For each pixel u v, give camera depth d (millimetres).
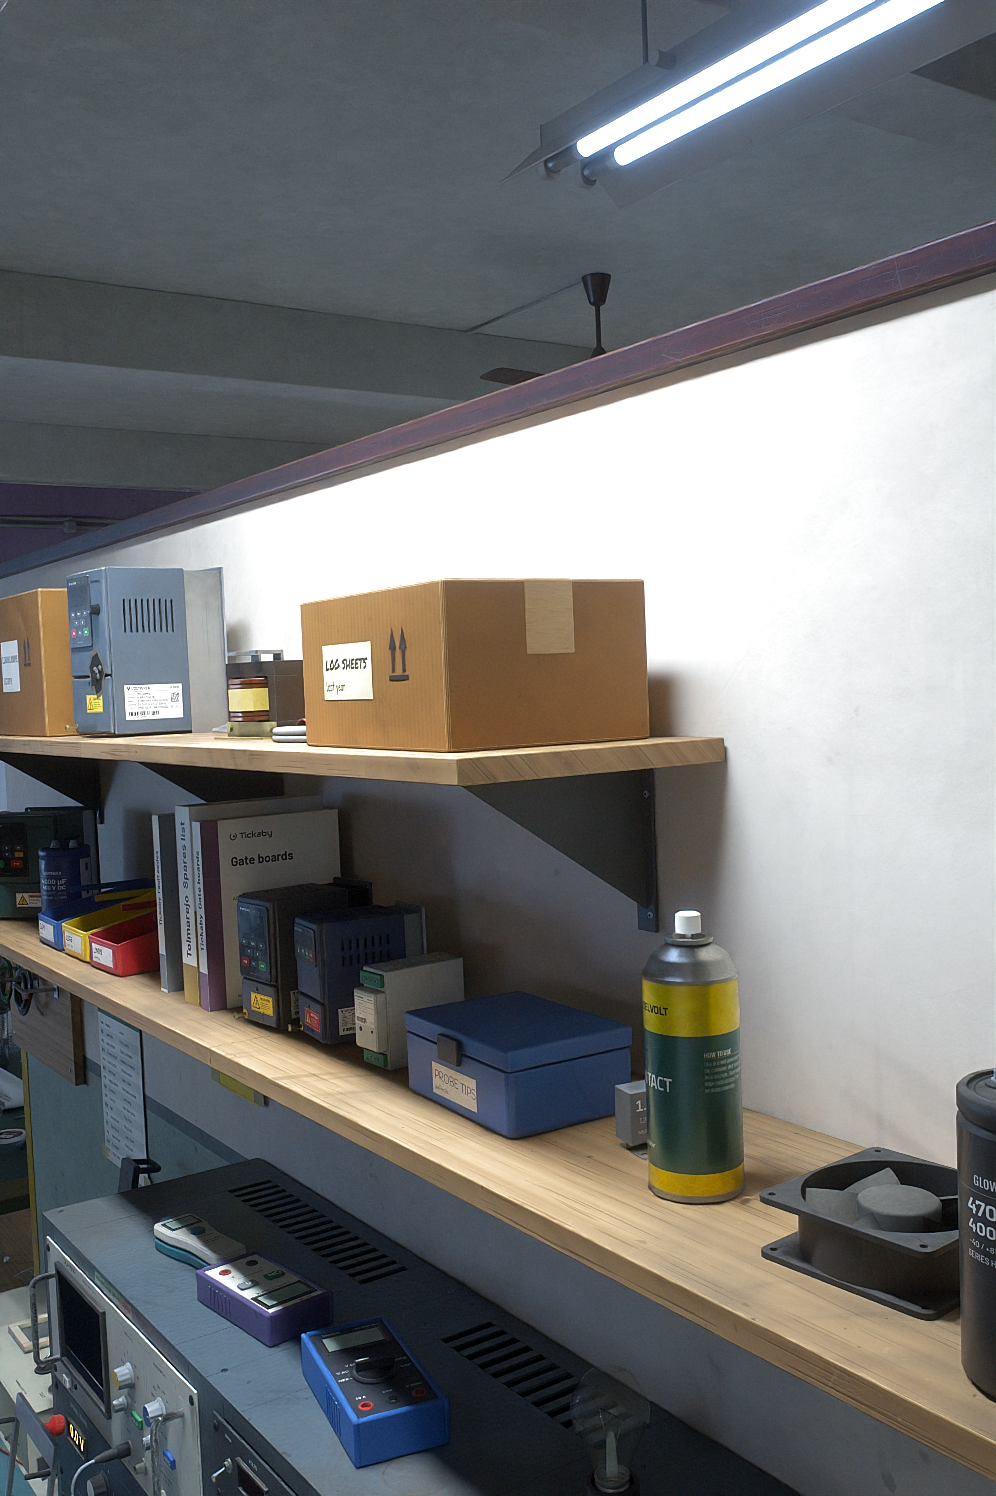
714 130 1979
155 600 1722
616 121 1953
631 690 1098
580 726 1073
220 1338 1379
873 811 980
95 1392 1582
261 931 1397
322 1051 1324
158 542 2076
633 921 1209
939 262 891
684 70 1790
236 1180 1822
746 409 1057
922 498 928
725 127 1964
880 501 957
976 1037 920
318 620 1191
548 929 1314
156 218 4312
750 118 1928
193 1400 1323
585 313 5649
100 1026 2443
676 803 1152
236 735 1506
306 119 3606
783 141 3889
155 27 3074
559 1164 991
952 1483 961
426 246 4697
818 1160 978
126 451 7726
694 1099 901
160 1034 1467
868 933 991
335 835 1590
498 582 1030
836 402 984
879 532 960
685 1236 856
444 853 1460
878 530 960
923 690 938
